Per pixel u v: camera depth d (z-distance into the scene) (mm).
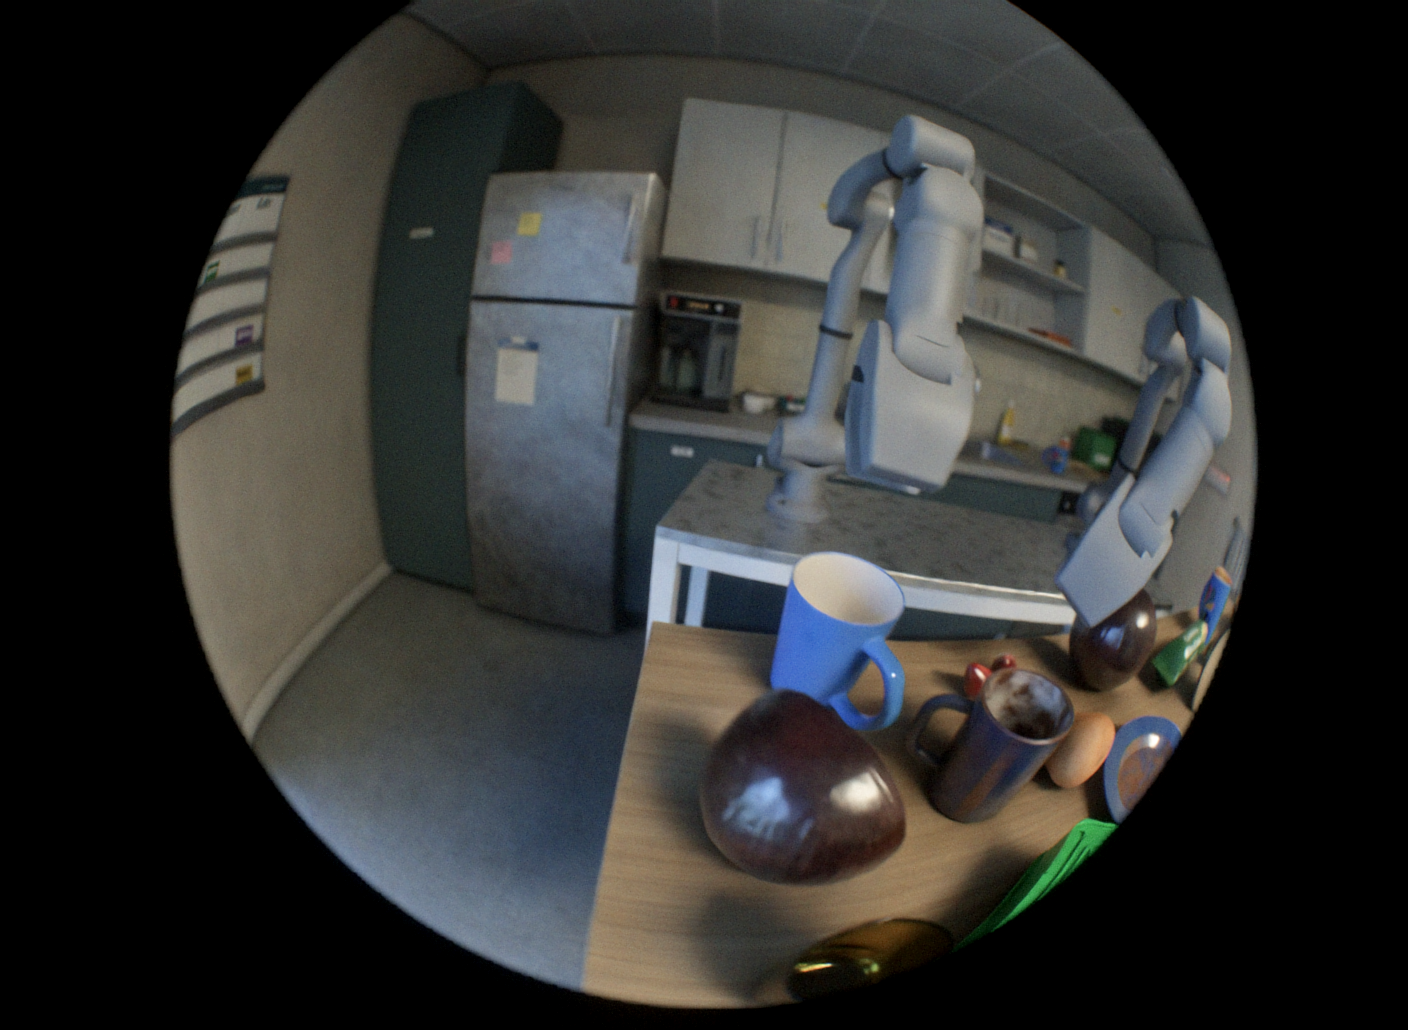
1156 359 411
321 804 629
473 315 1500
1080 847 112
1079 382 2149
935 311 330
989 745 222
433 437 1713
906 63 1434
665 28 1473
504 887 721
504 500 1692
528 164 1654
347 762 886
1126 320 1719
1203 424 226
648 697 356
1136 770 195
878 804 164
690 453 1707
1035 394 2184
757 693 376
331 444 1454
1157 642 408
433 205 1447
